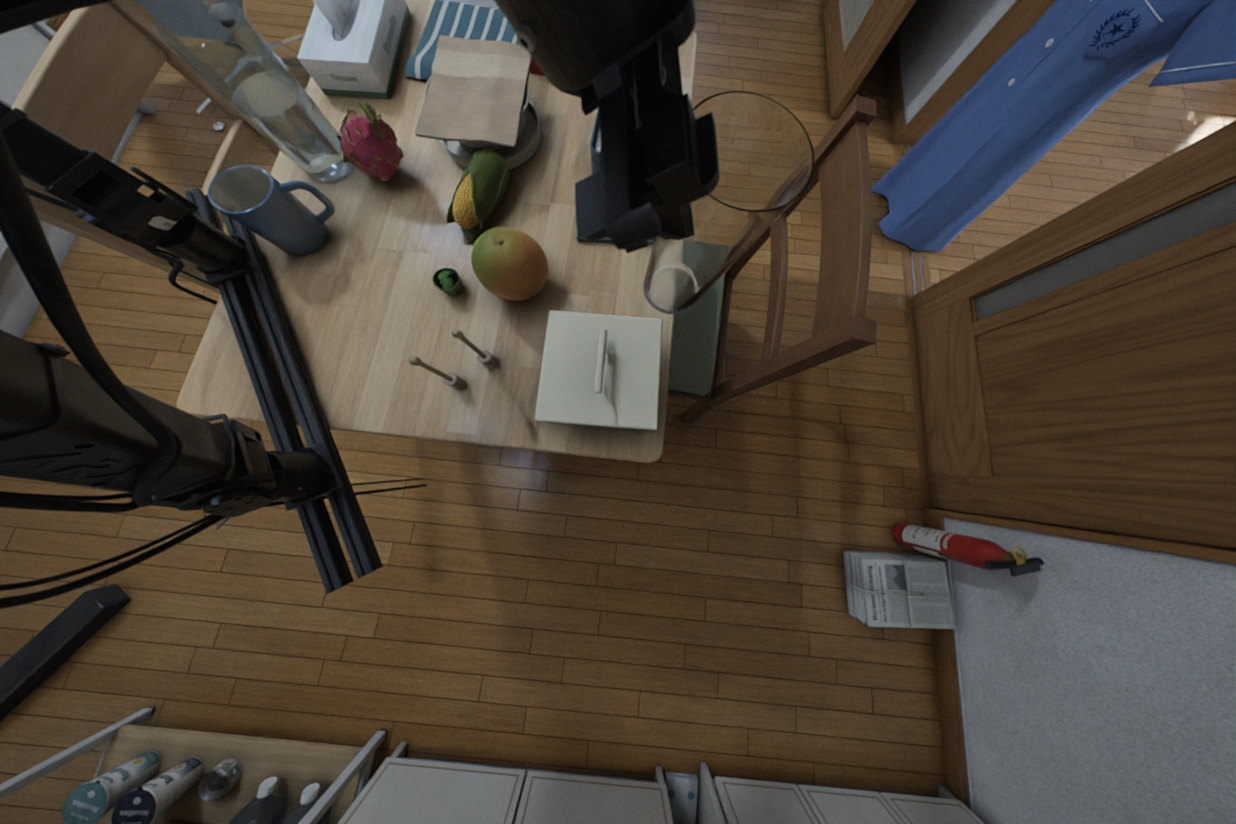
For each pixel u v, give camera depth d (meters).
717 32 1.571
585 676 0.990
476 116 0.469
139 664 0.960
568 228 0.513
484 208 0.475
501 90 0.480
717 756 0.958
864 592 0.994
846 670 1.016
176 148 1.337
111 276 1.212
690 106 0.107
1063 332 0.842
